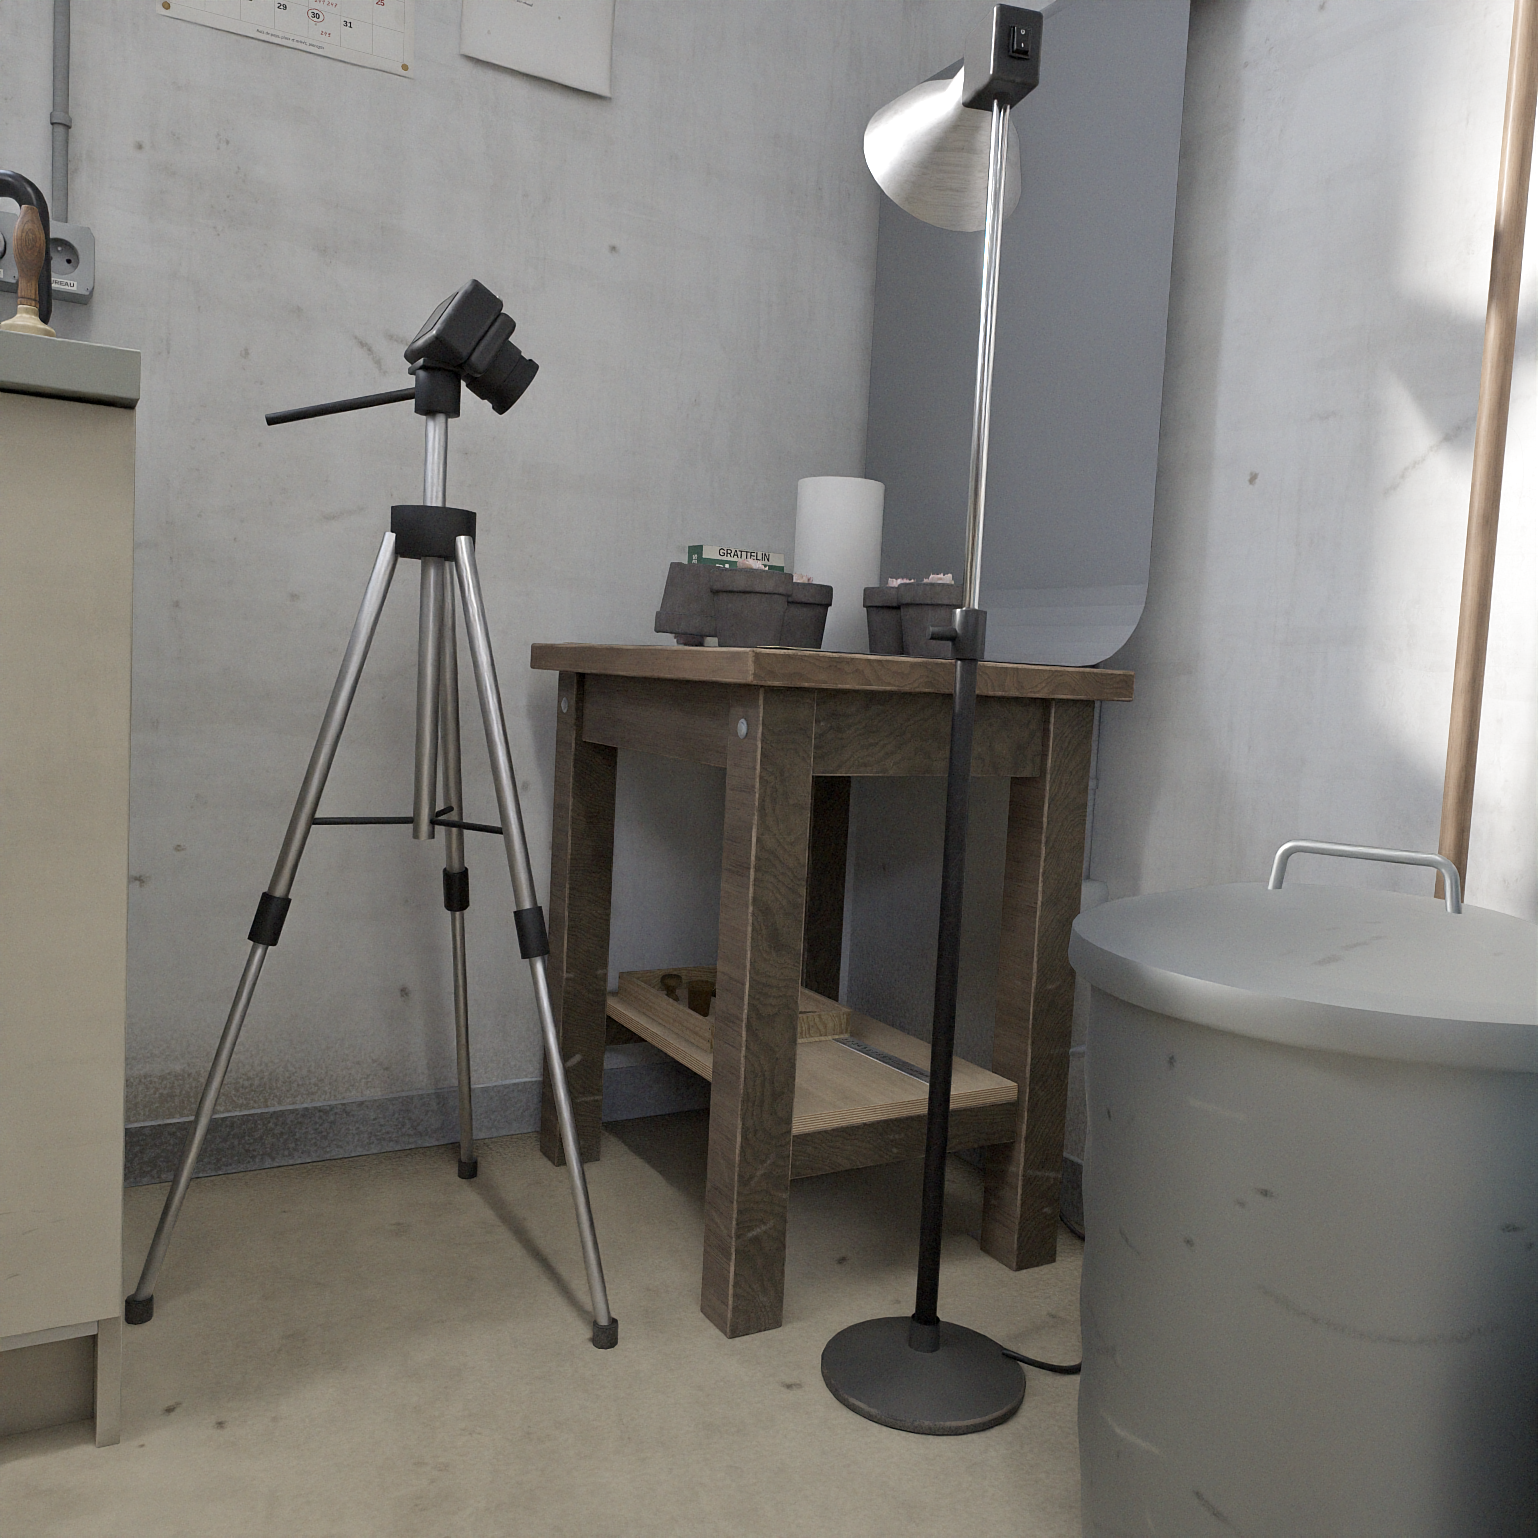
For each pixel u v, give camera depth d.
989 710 1.438
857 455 2.061
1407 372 1.285
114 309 1.538
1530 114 1.111
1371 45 1.322
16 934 1.019
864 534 1.705
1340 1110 0.780
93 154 1.513
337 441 1.674
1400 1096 0.768
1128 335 1.525
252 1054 1.690
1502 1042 0.742
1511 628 1.193
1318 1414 0.801
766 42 1.921
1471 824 1.224
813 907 1.923
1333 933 0.840
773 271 1.960
